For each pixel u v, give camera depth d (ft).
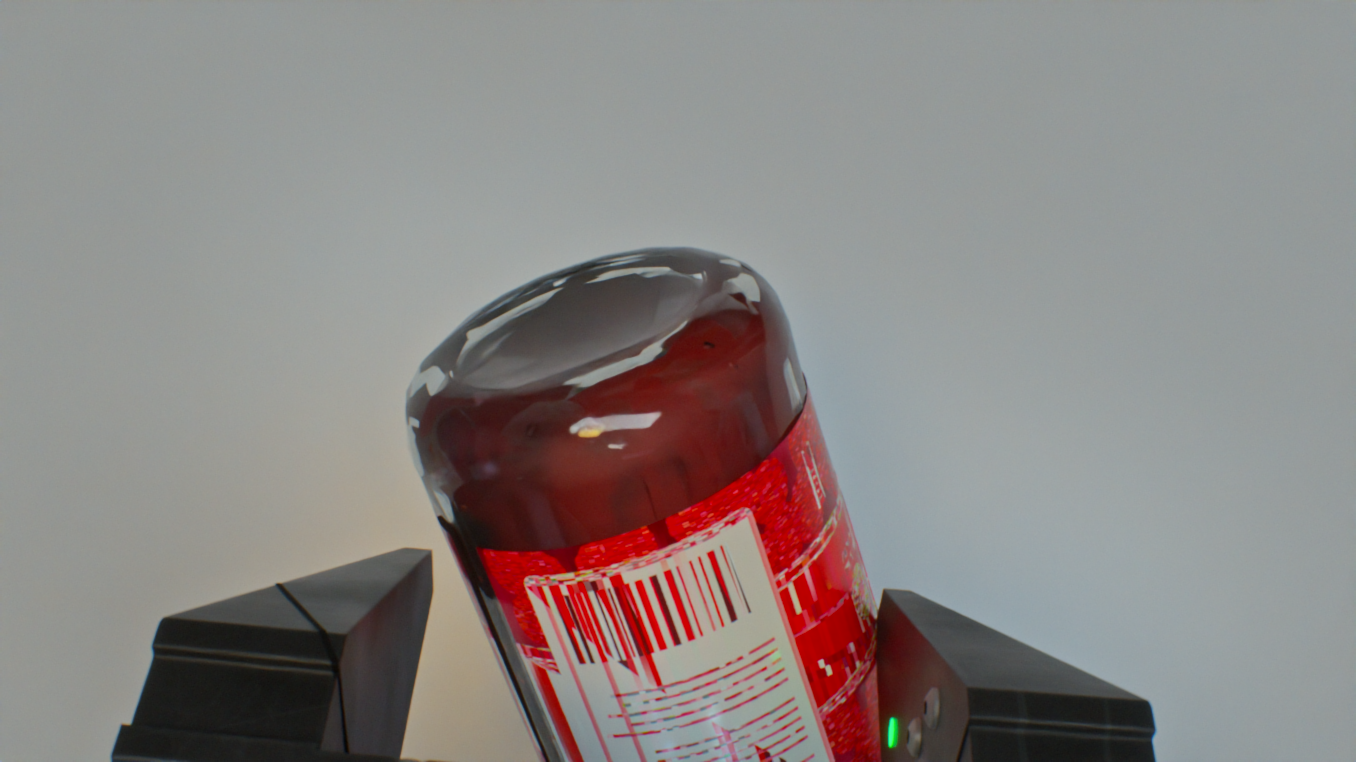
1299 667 1.608
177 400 1.650
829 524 1.016
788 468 0.979
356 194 1.659
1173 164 1.642
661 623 0.962
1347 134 1.641
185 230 1.660
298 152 1.663
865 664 1.047
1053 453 1.627
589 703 0.996
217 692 0.745
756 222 1.648
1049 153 1.646
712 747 0.997
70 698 1.633
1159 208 1.640
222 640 0.758
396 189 1.658
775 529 0.974
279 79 1.668
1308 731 1.604
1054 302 1.636
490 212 1.654
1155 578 1.617
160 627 0.760
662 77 1.659
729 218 1.649
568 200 1.654
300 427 1.645
